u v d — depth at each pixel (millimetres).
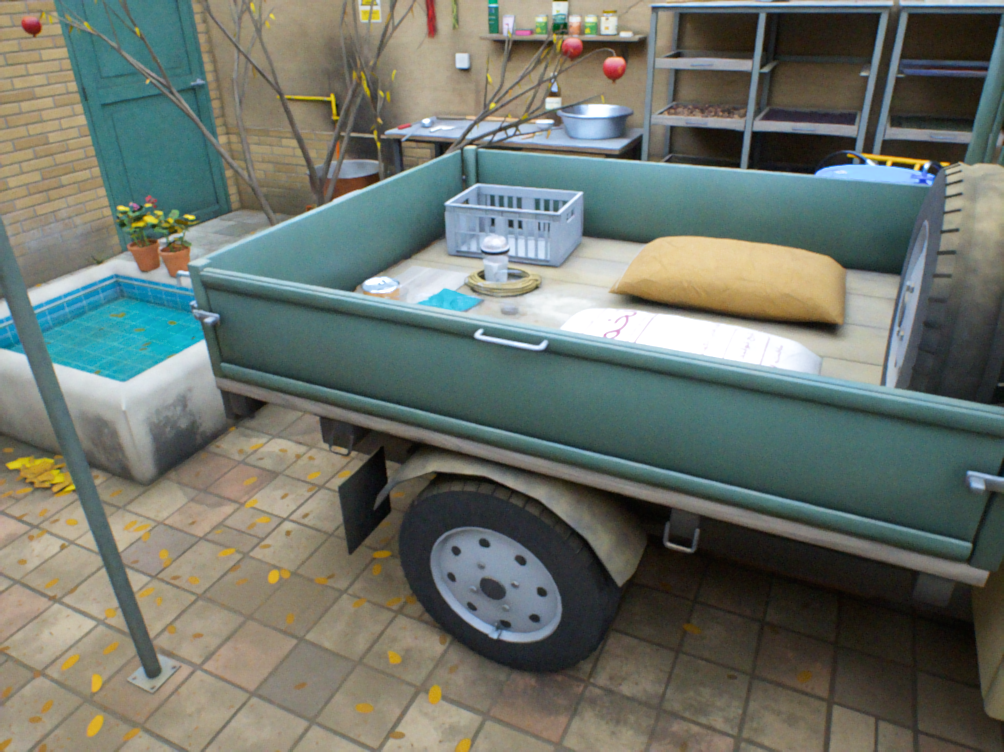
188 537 2491
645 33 4182
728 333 1763
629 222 2811
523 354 1479
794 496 1353
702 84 4171
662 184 2691
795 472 1331
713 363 1302
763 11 3414
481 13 4542
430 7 4643
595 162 2765
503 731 1822
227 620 2161
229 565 2366
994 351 1198
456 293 2398
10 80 4291
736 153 4255
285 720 1861
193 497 2693
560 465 1567
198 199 5729
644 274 2245
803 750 1755
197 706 1903
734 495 1394
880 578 1721
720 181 2597
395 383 1669
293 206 5889
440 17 4667
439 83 4871
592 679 1952
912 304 1417
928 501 1245
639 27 4182
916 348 1263
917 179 2969
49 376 1542
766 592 2208
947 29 3570
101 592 2272
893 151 3903
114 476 2812
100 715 1882
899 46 3244
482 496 1733
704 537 1891
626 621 2123
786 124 3589
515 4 4428
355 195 2379
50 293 3544
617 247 2796
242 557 2402
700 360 1315
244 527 2532
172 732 1837
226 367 1891
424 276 2560
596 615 1741
